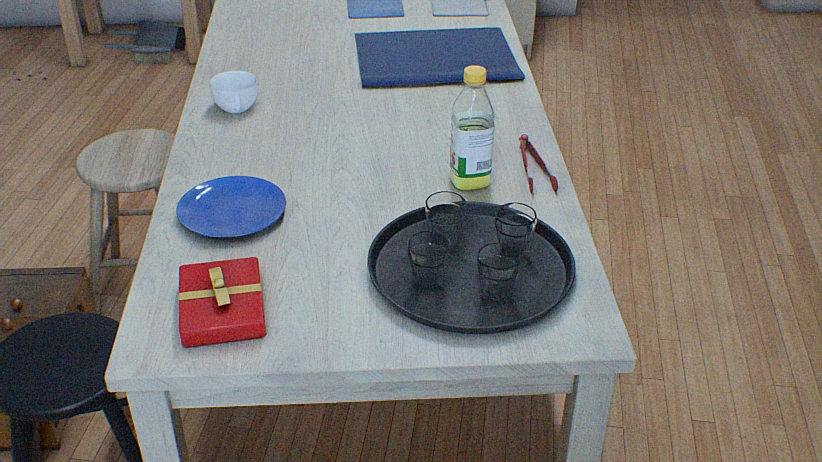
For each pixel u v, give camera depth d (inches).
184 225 64.39
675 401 92.36
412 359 54.79
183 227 65.60
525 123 78.10
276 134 76.40
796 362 96.95
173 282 60.56
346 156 73.59
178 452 58.67
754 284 107.54
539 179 70.96
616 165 128.85
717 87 148.46
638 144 133.58
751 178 126.29
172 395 56.63
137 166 94.81
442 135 76.38
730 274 109.05
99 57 156.49
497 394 58.21
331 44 90.84
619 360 54.90
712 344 99.18
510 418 90.44
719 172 127.50
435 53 88.73
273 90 82.81
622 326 57.25
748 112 141.67
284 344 55.79
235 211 66.83
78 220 117.43
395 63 86.89
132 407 55.94
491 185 70.24
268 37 92.14
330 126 77.52
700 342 99.43
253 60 87.83
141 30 165.37
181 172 71.55
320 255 63.02
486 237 64.51
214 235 63.59
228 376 53.79
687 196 122.57
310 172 71.63
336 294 59.65
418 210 65.87
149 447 58.09
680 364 96.67
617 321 57.63
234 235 63.58
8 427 84.54
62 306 89.66
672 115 140.73
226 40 91.52
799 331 100.91
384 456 86.50
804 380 94.79
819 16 172.57
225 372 53.83
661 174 126.99
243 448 87.19
